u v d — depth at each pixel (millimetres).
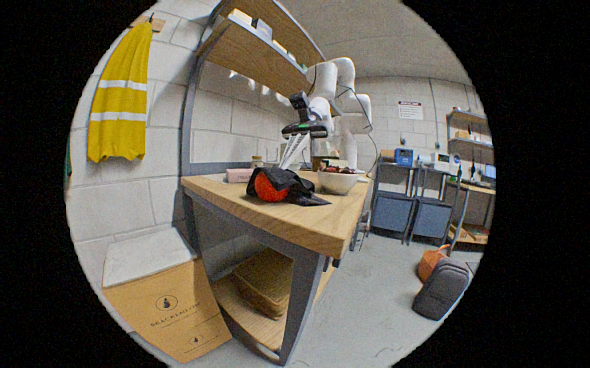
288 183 237
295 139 334
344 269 1088
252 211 228
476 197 789
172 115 489
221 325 411
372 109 1870
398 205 1369
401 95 1502
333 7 642
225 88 675
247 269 626
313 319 619
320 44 1275
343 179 312
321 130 325
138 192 412
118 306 114
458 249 770
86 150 196
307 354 375
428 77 1078
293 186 272
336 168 357
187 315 293
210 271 729
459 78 615
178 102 495
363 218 2168
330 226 169
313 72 468
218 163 683
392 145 1763
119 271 177
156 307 213
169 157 516
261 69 636
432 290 377
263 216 213
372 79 1744
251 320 469
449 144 1089
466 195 673
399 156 1512
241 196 294
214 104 648
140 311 165
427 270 633
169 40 337
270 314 476
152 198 467
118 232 327
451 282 282
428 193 1432
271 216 203
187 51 435
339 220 186
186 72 477
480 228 600
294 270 198
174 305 264
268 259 716
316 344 435
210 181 455
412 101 1406
